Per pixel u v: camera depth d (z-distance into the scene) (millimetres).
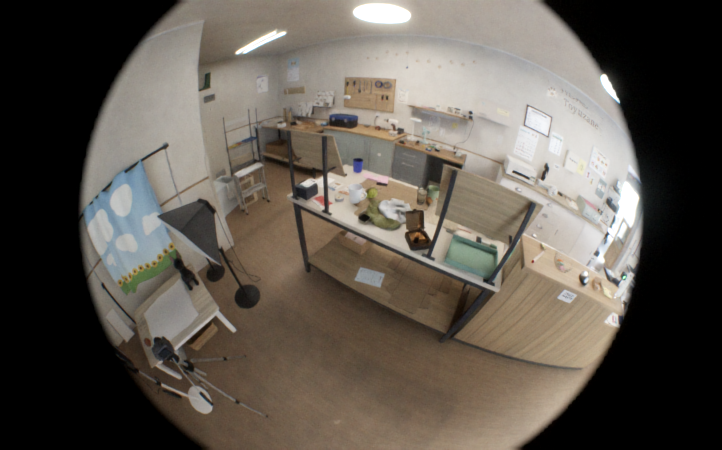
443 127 2457
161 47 427
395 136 2559
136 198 758
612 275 508
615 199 975
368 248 1899
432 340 1310
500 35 990
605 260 1529
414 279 1610
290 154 1147
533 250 708
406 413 829
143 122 690
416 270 1688
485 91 1866
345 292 1679
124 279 660
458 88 2052
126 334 551
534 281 723
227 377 880
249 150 3785
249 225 2304
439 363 1141
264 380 956
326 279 1778
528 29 558
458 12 876
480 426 589
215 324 1225
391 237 1070
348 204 1300
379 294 1499
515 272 779
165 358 355
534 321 788
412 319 1341
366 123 3066
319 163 1186
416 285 1560
